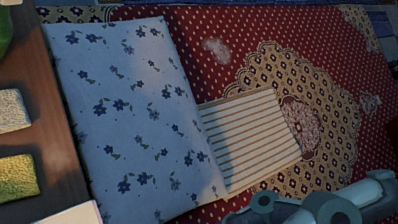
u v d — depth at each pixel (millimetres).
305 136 1491
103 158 882
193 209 1097
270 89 1447
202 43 1316
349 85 1792
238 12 1480
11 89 574
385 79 2024
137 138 924
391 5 3404
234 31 1431
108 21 1120
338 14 1935
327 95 1662
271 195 148
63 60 906
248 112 1340
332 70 1746
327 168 1511
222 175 1093
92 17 1092
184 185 978
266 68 1474
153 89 989
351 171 1597
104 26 1005
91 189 886
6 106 564
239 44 1425
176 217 1057
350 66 1851
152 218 915
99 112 901
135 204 890
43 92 616
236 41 1420
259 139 1332
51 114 613
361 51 1962
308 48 1686
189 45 1278
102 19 1110
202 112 1219
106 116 904
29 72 612
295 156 1379
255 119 1350
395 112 1976
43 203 566
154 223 925
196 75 1256
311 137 1511
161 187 933
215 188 1059
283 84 1507
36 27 642
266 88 1435
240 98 1338
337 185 1515
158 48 1060
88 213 530
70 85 900
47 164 586
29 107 596
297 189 1375
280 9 1653
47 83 624
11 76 594
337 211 110
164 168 944
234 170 1215
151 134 946
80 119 893
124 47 992
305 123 1515
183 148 992
